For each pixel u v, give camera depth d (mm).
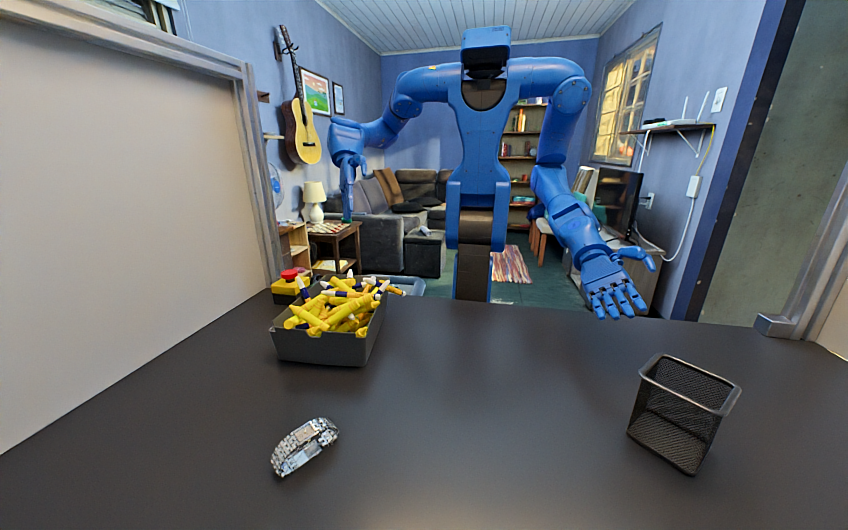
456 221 993
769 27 1383
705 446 347
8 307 392
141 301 548
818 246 577
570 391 489
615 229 2106
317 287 723
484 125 873
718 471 366
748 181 1538
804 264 599
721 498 338
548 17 3228
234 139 728
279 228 1731
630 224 1927
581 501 336
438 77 854
